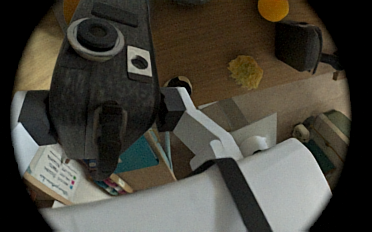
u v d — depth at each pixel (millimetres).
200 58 353
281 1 225
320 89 1650
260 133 764
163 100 70
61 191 652
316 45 234
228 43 335
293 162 58
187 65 361
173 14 285
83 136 61
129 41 66
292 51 285
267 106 1728
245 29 316
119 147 52
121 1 77
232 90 420
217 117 1745
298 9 284
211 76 387
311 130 2171
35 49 174
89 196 851
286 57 313
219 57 356
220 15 294
